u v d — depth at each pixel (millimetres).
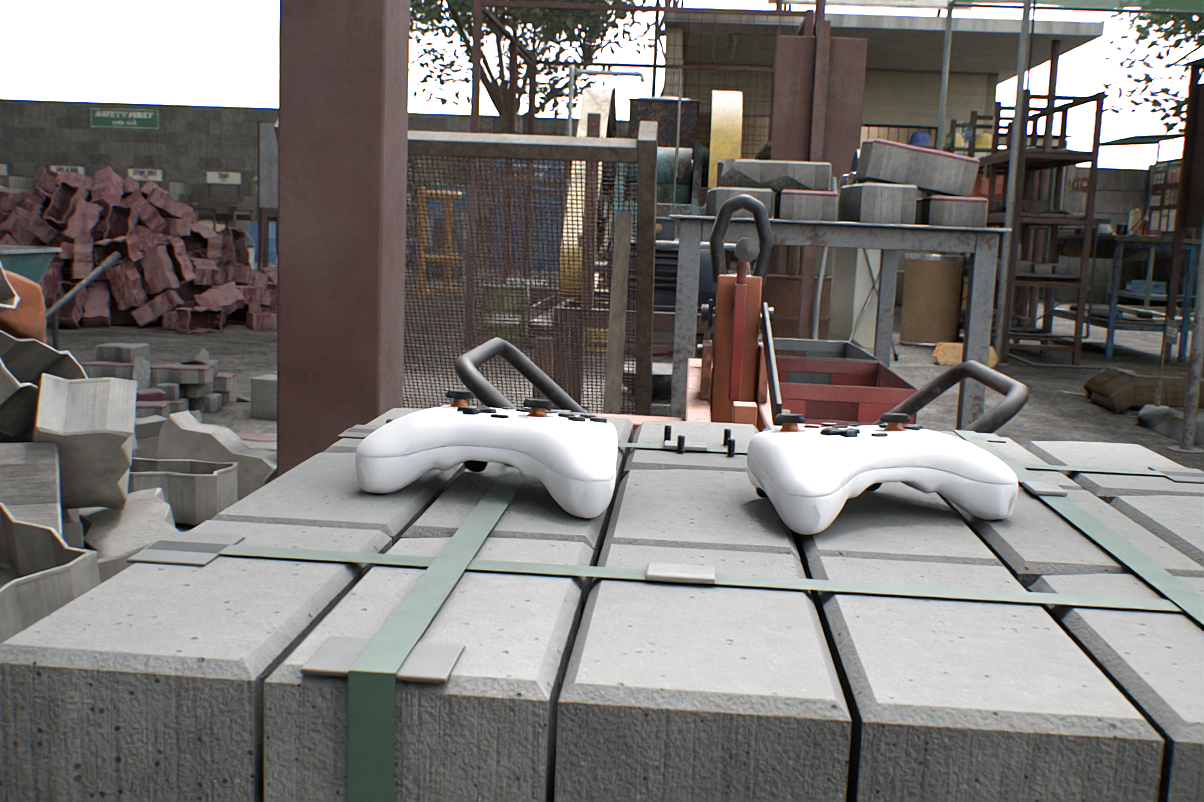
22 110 22396
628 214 2812
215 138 22215
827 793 414
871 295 7755
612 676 427
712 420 1596
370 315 1855
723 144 4460
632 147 2682
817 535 639
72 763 431
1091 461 890
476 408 712
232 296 8046
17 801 436
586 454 652
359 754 420
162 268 7865
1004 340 7913
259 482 2711
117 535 2089
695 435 932
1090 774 406
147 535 2078
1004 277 7757
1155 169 16178
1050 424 5368
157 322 8089
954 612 516
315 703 422
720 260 1581
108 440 1977
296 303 1861
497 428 682
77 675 427
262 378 4670
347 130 1819
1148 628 505
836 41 5000
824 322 5714
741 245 1395
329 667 420
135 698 427
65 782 432
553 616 490
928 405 5815
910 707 412
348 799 422
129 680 426
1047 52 11948
